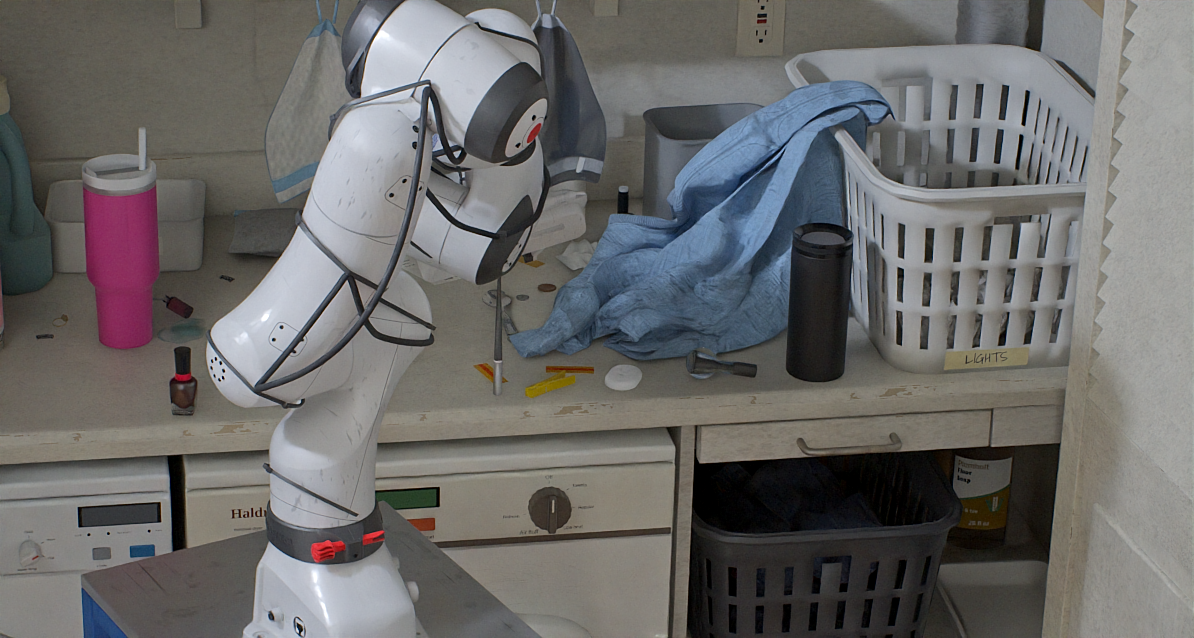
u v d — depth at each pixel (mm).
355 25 2940
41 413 3599
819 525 4058
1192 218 3207
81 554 3599
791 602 3883
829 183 3865
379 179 2905
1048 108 4097
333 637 3114
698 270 3828
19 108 4090
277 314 3010
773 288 3834
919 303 3734
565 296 3832
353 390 3114
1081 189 3676
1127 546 3429
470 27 2943
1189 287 3219
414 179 2865
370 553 3160
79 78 4089
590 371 3757
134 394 3656
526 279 4022
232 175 4168
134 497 3584
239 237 4036
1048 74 4099
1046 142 4095
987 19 4195
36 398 3637
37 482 3557
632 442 3706
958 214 3672
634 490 3711
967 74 4166
